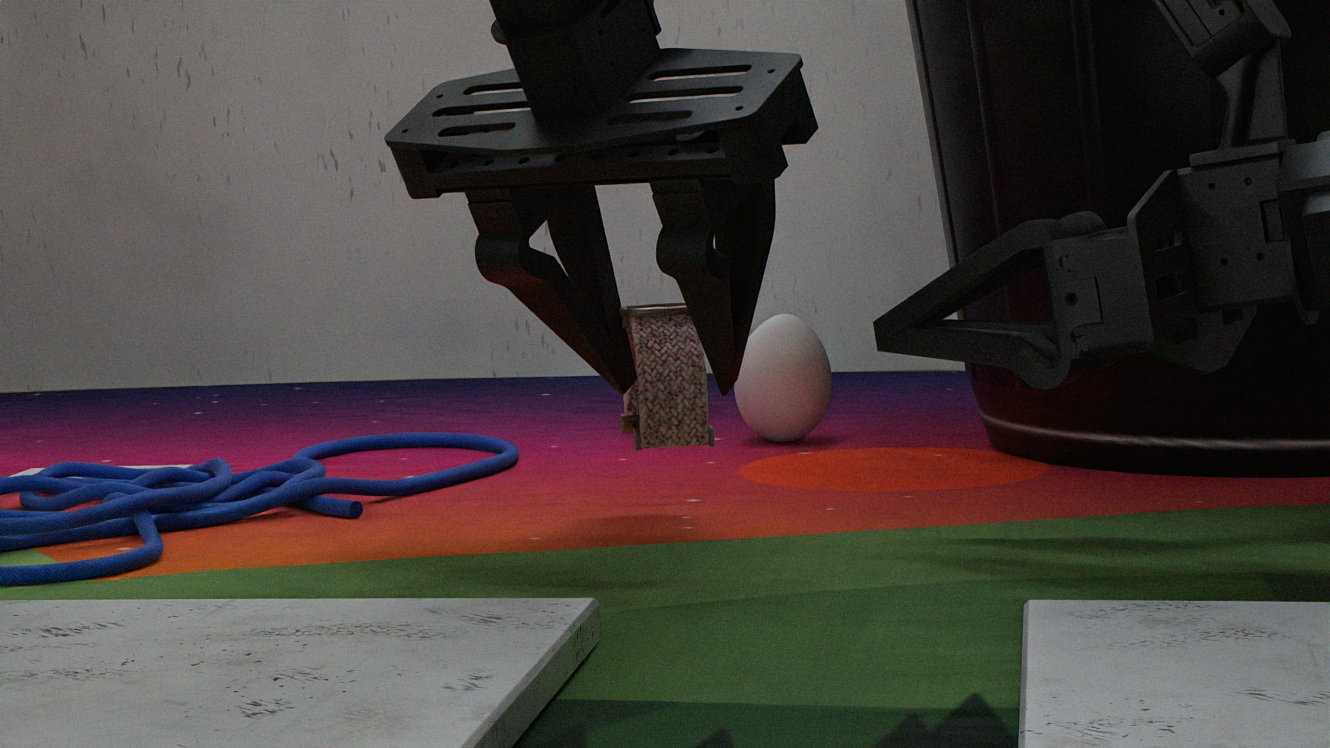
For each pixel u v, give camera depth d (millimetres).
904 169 1359
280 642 667
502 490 1007
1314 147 745
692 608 751
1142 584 752
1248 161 753
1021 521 874
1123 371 955
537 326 1431
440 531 915
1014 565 793
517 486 1016
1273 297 758
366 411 1309
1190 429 950
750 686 647
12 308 1523
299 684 616
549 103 823
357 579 829
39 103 1486
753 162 785
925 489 956
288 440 1206
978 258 793
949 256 1048
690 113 792
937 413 1187
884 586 769
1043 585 758
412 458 1117
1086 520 870
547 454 1106
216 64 1445
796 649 687
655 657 687
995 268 789
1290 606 644
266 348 1480
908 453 1056
